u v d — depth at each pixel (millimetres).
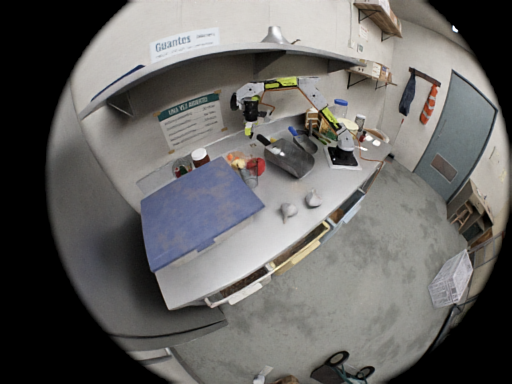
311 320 778
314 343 603
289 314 833
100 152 300
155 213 378
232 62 516
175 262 332
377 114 2032
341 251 1222
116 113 295
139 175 521
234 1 270
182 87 456
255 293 969
